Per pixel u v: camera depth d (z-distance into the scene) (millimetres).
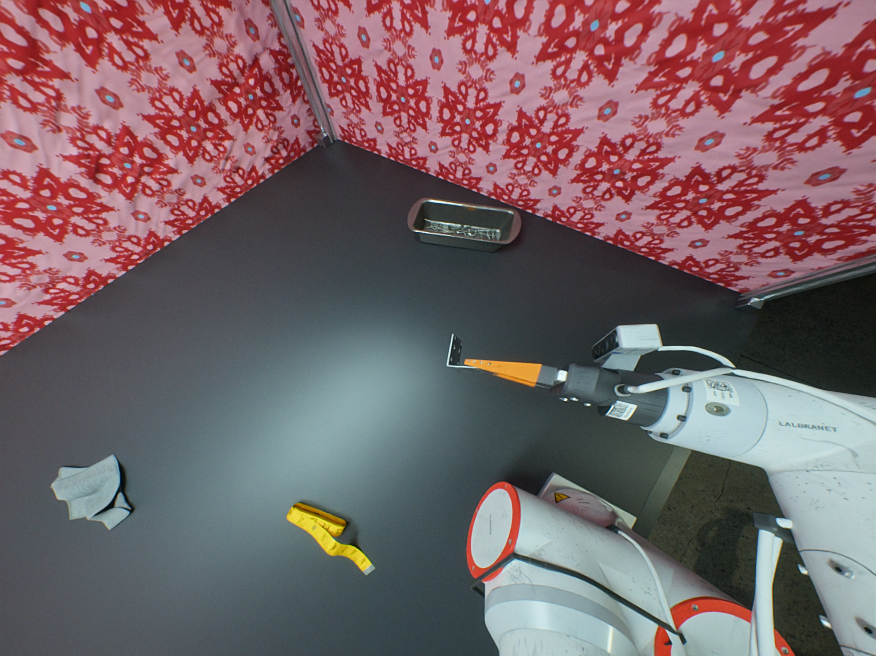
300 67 564
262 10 470
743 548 1127
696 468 1233
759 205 412
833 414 144
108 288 569
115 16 366
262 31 489
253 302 557
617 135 419
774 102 316
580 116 420
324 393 492
